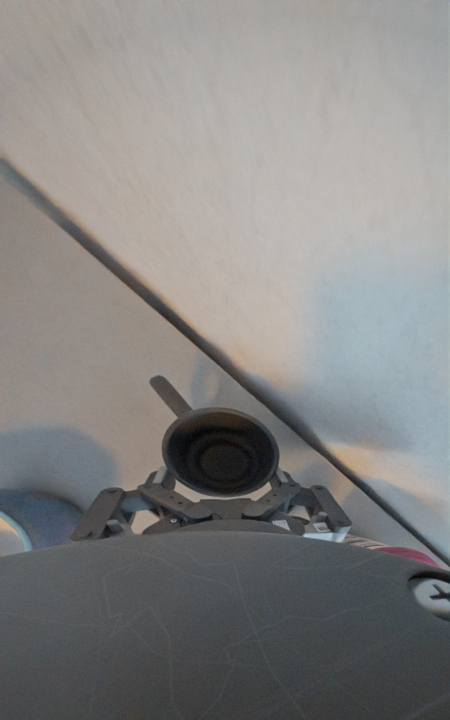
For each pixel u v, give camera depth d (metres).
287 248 0.104
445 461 0.168
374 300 0.101
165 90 0.082
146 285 0.202
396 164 0.066
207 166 0.095
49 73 0.100
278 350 0.171
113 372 0.199
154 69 0.079
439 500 0.224
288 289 0.122
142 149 0.104
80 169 0.135
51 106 0.112
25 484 0.208
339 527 0.126
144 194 0.124
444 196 0.066
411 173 0.066
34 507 0.172
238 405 0.226
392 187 0.070
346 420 0.199
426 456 0.176
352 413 0.185
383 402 0.153
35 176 0.164
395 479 0.241
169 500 0.125
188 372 0.210
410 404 0.141
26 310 0.177
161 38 0.072
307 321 0.133
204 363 0.210
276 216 0.096
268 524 0.089
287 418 0.270
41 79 0.104
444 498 0.215
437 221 0.071
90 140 0.115
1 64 0.109
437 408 0.131
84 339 0.189
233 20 0.062
